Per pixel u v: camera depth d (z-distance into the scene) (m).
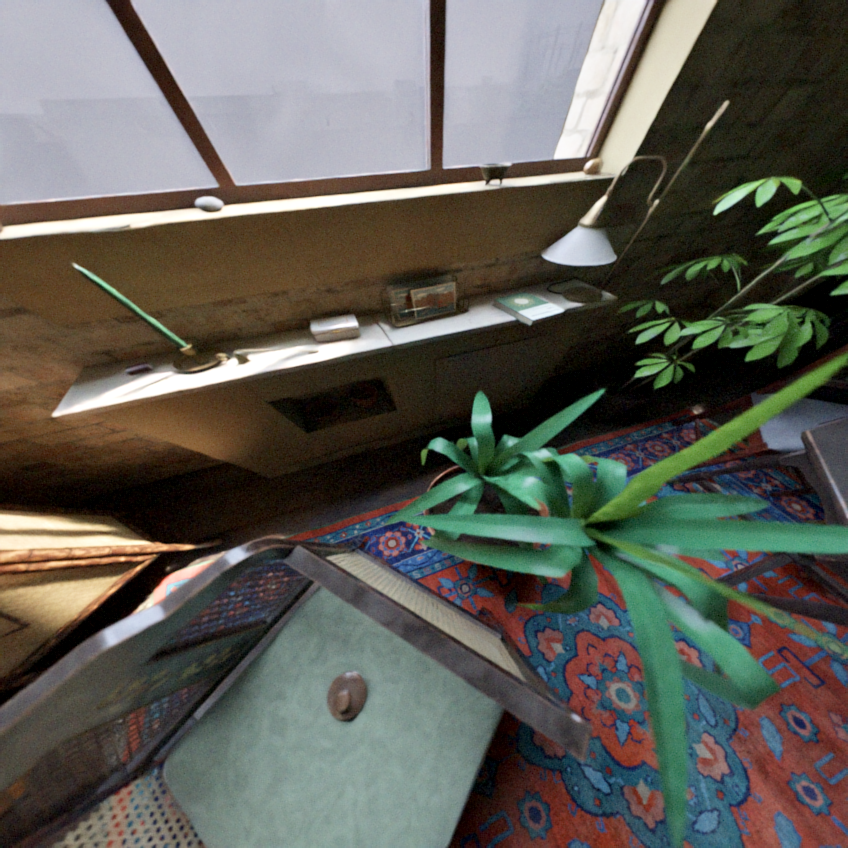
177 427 0.773
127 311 0.601
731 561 1.013
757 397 1.049
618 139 0.665
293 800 0.451
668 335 0.881
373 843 0.422
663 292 1.262
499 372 1.098
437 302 0.760
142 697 0.401
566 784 0.687
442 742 0.491
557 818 0.654
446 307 0.784
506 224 0.703
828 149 0.830
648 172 0.709
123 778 0.455
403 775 0.465
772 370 1.752
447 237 0.684
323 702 0.526
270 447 1.058
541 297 0.872
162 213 0.537
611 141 0.680
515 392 1.351
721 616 0.347
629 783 0.685
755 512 1.133
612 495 0.474
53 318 0.568
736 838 0.628
